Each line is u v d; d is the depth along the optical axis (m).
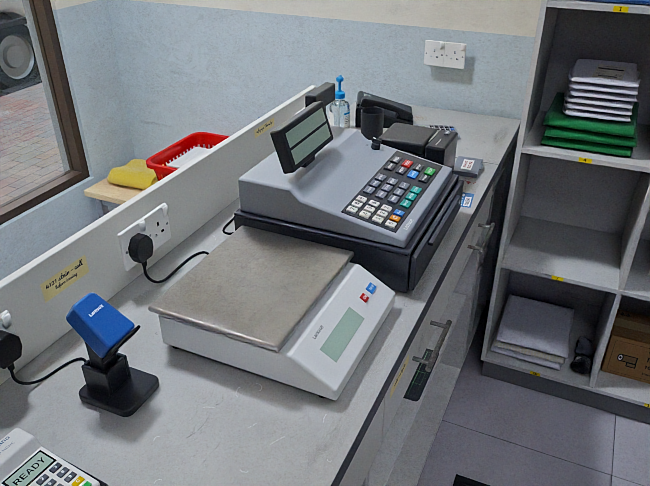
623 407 2.162
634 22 1.886
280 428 0.963
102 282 1.224
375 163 1.457
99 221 1.190
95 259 1.192
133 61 2.797
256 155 1.687
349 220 1.242
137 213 1.277
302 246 1.237
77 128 2.727
